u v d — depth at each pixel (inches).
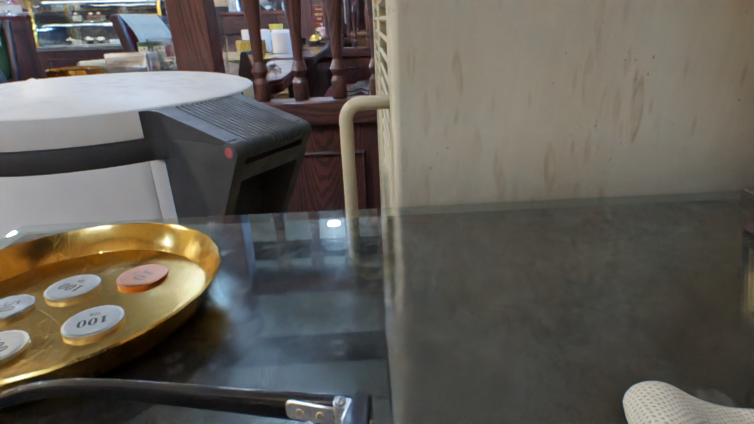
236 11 188.28
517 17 11.48
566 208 12.91
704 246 10.61
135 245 10.57
